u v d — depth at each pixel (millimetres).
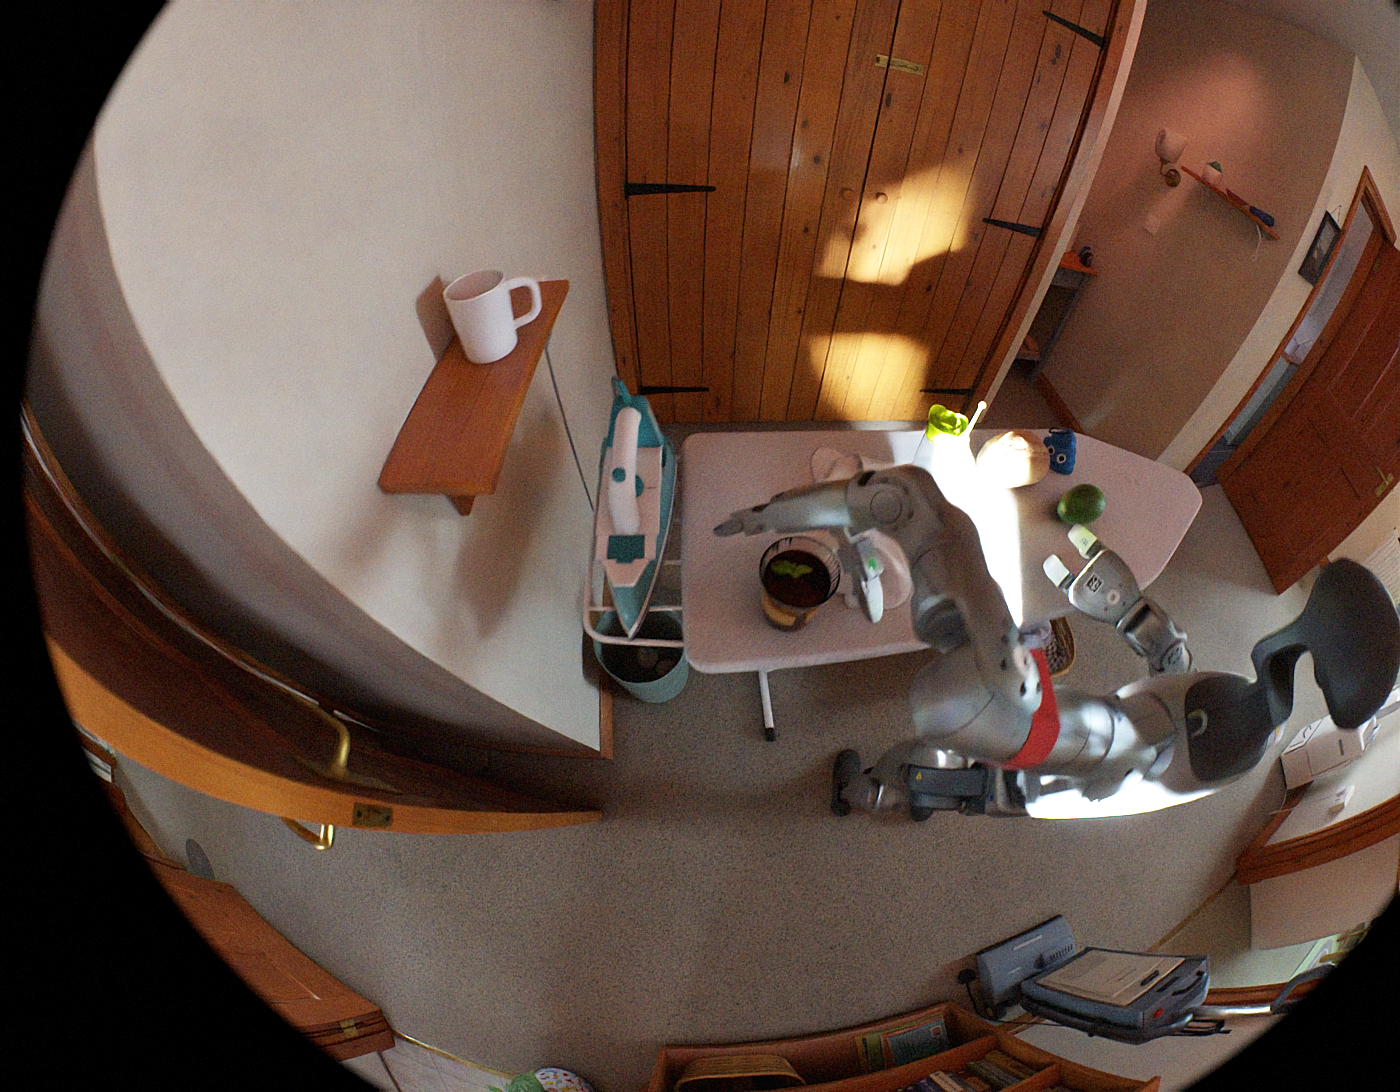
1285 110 637
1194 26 835
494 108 471
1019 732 207
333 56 149
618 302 1465
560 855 843
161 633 155
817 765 1134
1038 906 790
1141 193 1526
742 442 741
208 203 92
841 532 416
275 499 194
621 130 1059
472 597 511
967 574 280
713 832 970
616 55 880
